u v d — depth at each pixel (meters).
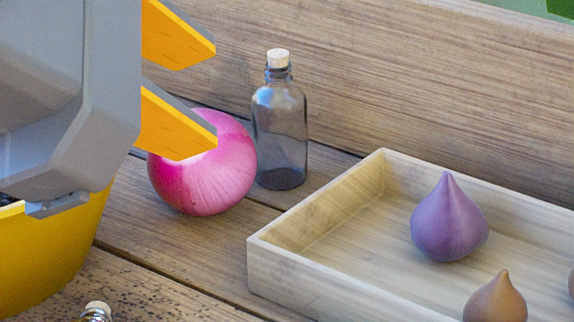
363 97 0.948
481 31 0.863
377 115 0.947
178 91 1.066
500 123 0.884
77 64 0.392
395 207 0.902
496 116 0.883
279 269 0.799
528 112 0.866
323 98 0.972
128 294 0.824
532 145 0.875
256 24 0.983
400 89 0.924
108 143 0.397
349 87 0.952
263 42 0.986
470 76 0.883
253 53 0.997
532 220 0.847
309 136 0.997
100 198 0.809
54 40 0.386
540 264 0.837
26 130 0.399
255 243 0.804
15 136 0.401
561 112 0.850
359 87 0.947
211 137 0.465
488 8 0.864
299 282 0.792
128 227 0.896
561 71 0.838
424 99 0.915
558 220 0.834
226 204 0.885
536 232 0.849
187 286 0.842
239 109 1.031
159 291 0.829
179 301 0.819
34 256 0.777
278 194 0.933
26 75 0.376
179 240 0.881
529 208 0.844
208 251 0.868
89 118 0.388
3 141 0.404
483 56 0.870
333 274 0.772
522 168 0.888
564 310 0.793
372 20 0.914
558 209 0.832
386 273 0.831
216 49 1.020
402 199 0.910
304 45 0.962
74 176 0.396
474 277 0.826
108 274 0.847
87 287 0.834
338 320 0.784
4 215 0.728
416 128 0.930
